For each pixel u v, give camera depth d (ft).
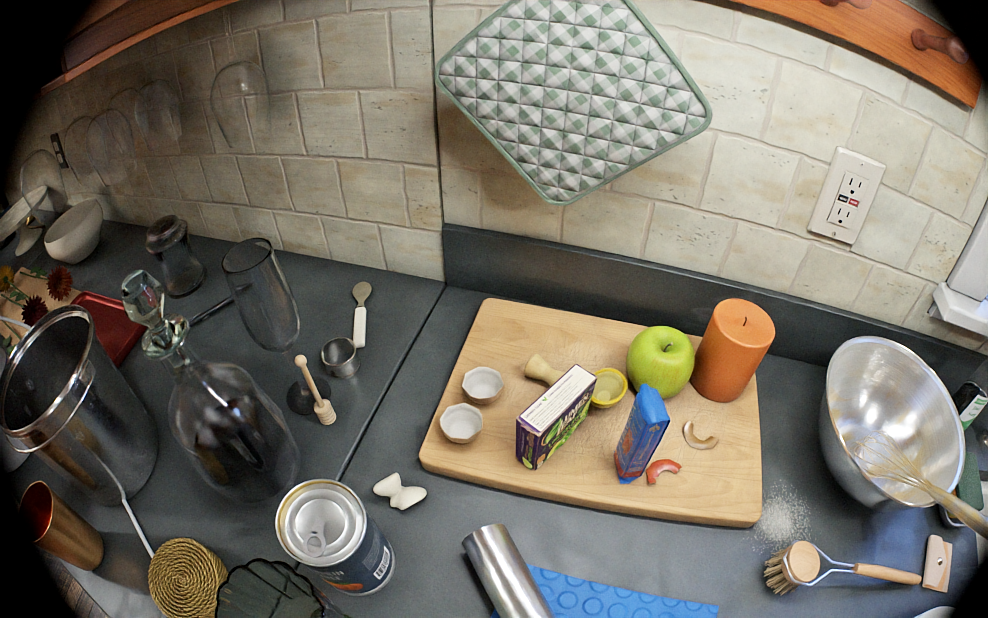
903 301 1.546
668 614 1.191
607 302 2.026
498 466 1.511
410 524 1.424
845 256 1.533
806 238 1.551
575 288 2.023
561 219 1.845
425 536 1.397
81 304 2.080
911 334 1.599
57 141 2.290
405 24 1.401
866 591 1.130
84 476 1.107
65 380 1.332
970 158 1.014
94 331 1.170
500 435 1.595
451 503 1.485
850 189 1.327
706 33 1.179
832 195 1.378
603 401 1.584
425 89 1.576
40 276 2.325
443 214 2.003
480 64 1.273
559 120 1.341
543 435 1.355
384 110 1.677
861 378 1.657
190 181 2.234
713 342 1.562
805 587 1.198
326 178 1.988
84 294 2.110
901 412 1.556
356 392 1.788
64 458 1.008
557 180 1.500
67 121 2.123
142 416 1.446
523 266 2.018
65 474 1.056
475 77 1.309
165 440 1.548
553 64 1.215
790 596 1.185
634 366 1.627
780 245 1.614
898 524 1.295
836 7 0.898
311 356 1.906
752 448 1.540
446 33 1.412
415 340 2.011
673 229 1.726
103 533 1.191
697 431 1.602
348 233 2.194
